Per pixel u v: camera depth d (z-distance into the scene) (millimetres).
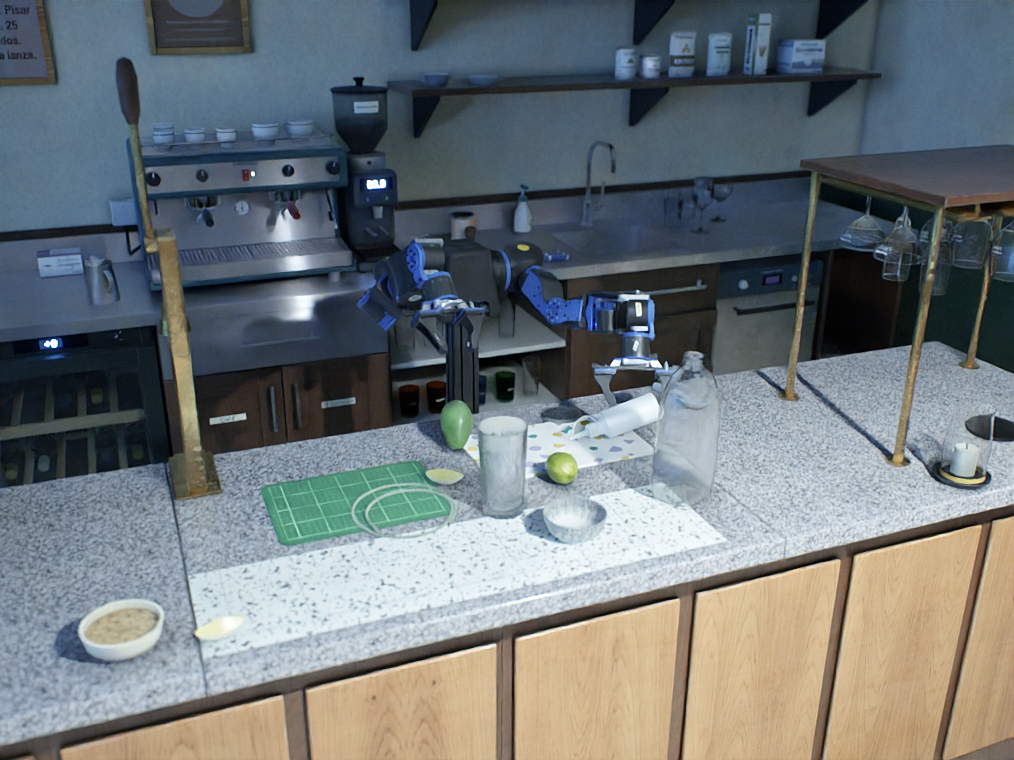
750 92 4099
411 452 1949
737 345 3817
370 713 1572
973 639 2098
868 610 1937
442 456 1933
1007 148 2172
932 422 2092
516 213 3799
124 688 1304
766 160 4245
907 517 1751
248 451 1949
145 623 1382
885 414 2129
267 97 3401
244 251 3207
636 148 3994
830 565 1851
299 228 3252
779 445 1986
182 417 1722
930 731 2158
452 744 1659
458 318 1843
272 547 1625
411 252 1847
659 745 1850
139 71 3226
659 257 3485
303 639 1402
